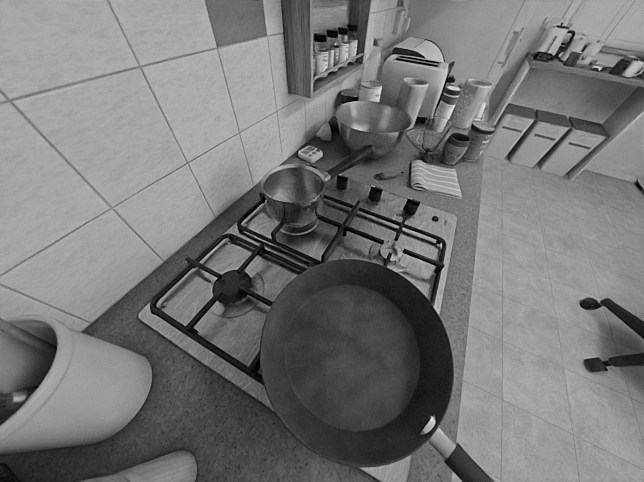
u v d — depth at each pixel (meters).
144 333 0.375
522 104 2.462
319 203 0.474
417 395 0.291
